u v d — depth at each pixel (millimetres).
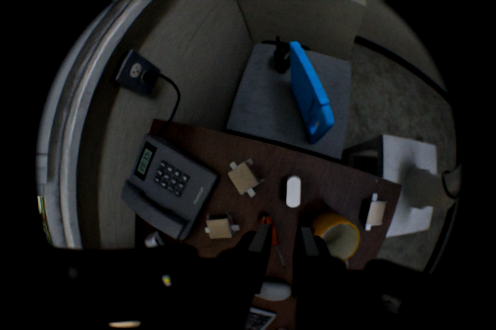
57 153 164
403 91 829
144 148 333
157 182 342
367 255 284
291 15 560
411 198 377
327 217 266
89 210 259
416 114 798
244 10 594
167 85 438
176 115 535
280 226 337
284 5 499
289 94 518
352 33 510
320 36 648
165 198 351
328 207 316
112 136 307
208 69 611
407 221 405
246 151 358
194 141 387
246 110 549
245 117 549
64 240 173
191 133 390
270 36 792
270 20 643
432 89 704
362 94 934
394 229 421
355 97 948
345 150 883
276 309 325
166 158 340
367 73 917
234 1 516
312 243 61
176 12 304
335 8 400
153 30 278
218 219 337
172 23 321
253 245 59
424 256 684
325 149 488
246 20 681
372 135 917
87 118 217
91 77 155
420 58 552
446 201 190
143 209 313
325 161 321
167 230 327
